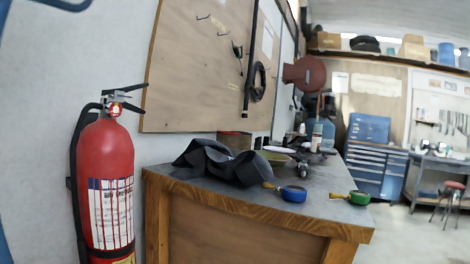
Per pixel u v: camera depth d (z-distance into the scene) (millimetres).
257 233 480
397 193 2516
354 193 449
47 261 330
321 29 3699
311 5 3722
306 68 1975
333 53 3368
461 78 2253
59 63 346
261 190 510
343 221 348
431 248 1349
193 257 570
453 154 2377
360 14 3527
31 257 295
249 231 490
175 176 533
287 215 395
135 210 599
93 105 361
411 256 1306
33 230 310
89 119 433
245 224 495
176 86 679
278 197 469
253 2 1151
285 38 2061
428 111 2557
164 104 642
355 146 2818
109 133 365
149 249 592
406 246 1489
